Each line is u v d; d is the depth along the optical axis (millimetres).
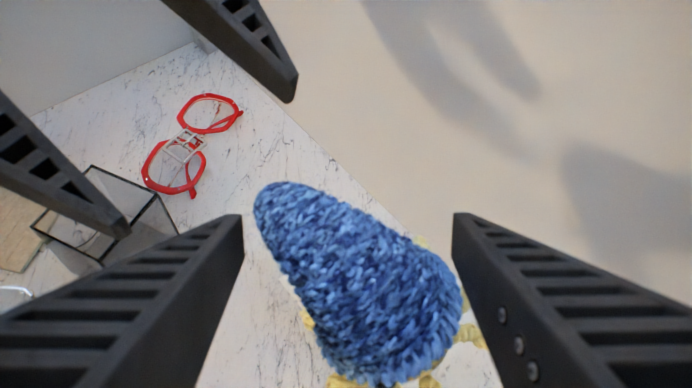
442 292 125
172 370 81
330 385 156
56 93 625
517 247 111
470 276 118
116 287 87
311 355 438
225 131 598
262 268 490
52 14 565
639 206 268
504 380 92
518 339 83
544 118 290
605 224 294
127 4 612
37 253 505
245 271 488
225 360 437
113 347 66
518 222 359
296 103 572
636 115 242
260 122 606
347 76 448
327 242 113
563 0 241
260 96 632
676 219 253
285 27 495
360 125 476
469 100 334
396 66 380
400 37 358
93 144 591
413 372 118
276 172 560
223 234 118
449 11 306
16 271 487
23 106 609
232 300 470
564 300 81
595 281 88
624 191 271
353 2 382
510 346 89
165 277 95
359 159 516
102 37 618
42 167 129
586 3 232
